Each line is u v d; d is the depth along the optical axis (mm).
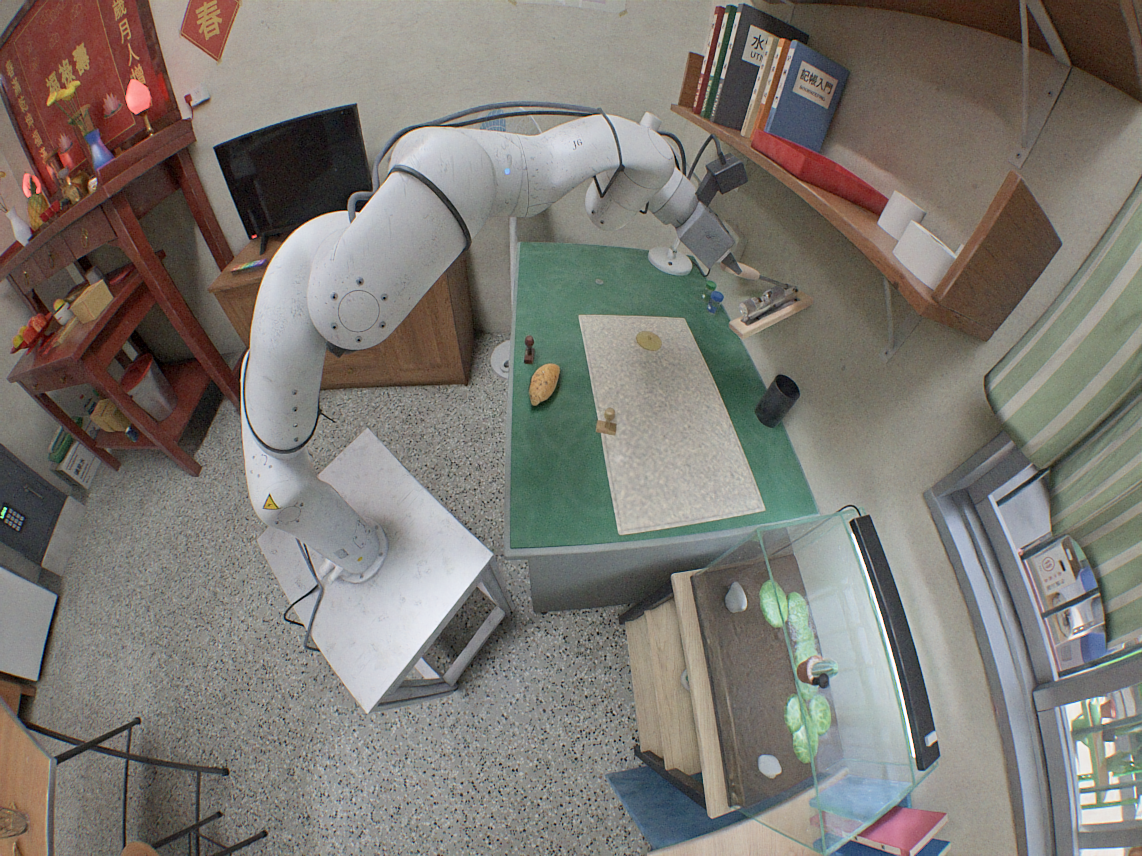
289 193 991
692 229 445
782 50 411
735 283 963
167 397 1071
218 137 792
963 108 226
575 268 1040
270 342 245
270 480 320
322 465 1344
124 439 964
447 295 1256
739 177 397
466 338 1642
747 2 613
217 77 619
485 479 1418
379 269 219
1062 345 137
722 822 440
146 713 560
